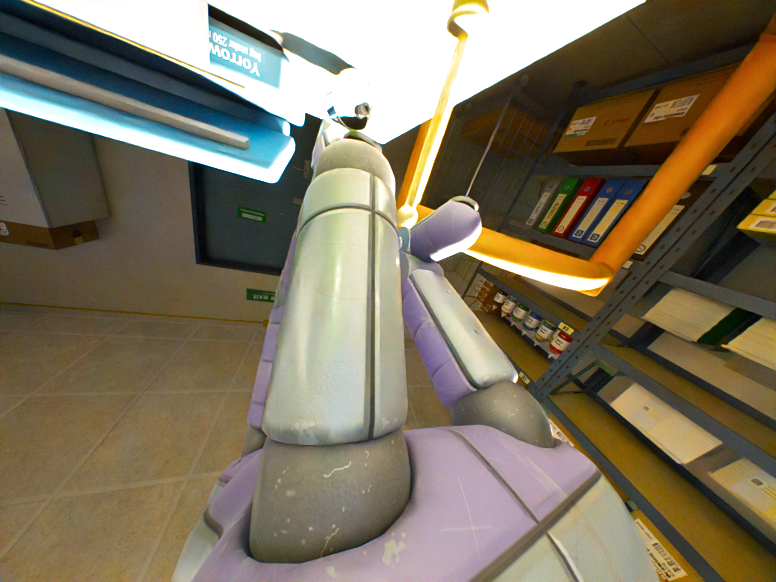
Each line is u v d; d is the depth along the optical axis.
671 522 0.764
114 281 1.955
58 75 0.179
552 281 0.495
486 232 0.504
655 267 0.845
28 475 1.140
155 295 2.098
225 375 1.928
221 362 2.028
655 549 0.754
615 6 0.082
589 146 1.168
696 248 1.045
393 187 0.052
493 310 1.764
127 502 1.156
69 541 1.009
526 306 1.320
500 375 0.052
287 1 0.136
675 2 0.758
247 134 0.255
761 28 0.752
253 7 0.153
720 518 0.834
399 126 0.313
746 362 0.768
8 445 1.210
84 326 1.949
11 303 1.835
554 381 1.107
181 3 0.137
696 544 0.722
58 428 1.327
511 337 1.715
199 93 0.268
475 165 2.227
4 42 0.198
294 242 0.077
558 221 1.310
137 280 1.996
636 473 0.906
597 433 1.048
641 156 1.058
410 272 0.083
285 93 0.203
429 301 0.070
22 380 1.482
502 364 0.055
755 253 0.902
